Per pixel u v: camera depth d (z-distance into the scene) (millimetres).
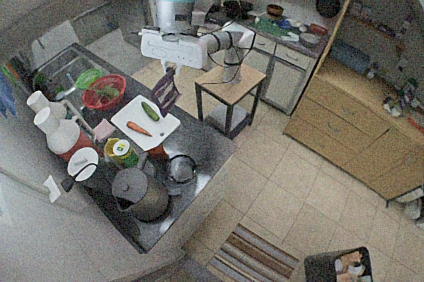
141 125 890
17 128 413
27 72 954
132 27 2464
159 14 381
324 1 1352
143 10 2014
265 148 1799
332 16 1381
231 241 1332
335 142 1477
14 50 84
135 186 510
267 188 1580
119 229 586
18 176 251
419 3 470
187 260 1249
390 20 906
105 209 627
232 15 1811
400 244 1181
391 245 1195
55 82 1205
